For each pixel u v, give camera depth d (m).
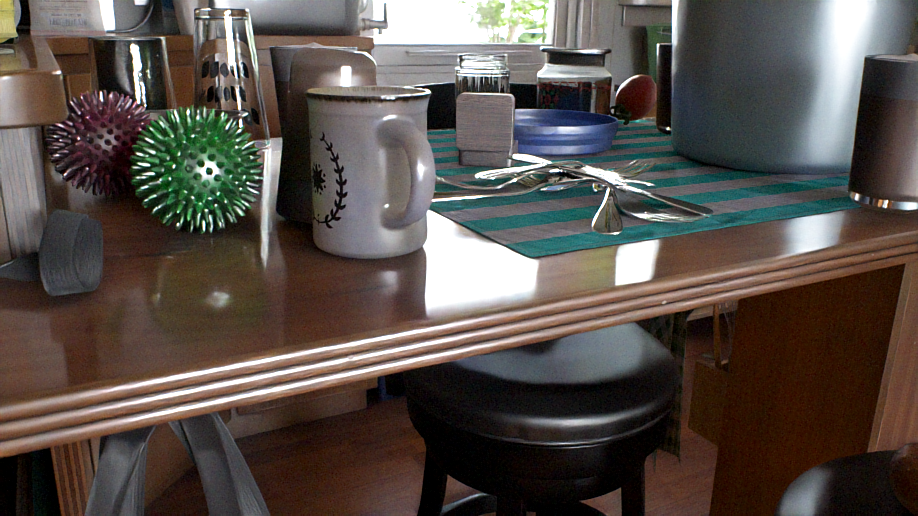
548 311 0.388
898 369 0.956
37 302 0.376
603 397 0.920
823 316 1.006
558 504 1.345
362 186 0.433
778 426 1.096
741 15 0.697
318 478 1.800
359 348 0.341
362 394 2.115
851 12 0.666
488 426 0.916
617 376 0.950
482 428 0.920
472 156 0.751
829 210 0.593
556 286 0.412
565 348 1.014
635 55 2.623
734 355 1.152
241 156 0.486
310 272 0.428
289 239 0.493
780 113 0.707
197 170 0.466
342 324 0.355
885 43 0.687
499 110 0.720
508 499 0.975
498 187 0.624
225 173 0.475
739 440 1.166
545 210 0.578
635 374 0.962
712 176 0.723
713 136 0.752
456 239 0.499
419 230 0.460
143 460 0.437
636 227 0.533
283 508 1.686
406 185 0.442
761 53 0.697
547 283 0.416
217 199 0.480
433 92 1.136
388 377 1.127
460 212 0.568
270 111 1.704
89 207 0.569
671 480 1.814
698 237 0.513
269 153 0.817
